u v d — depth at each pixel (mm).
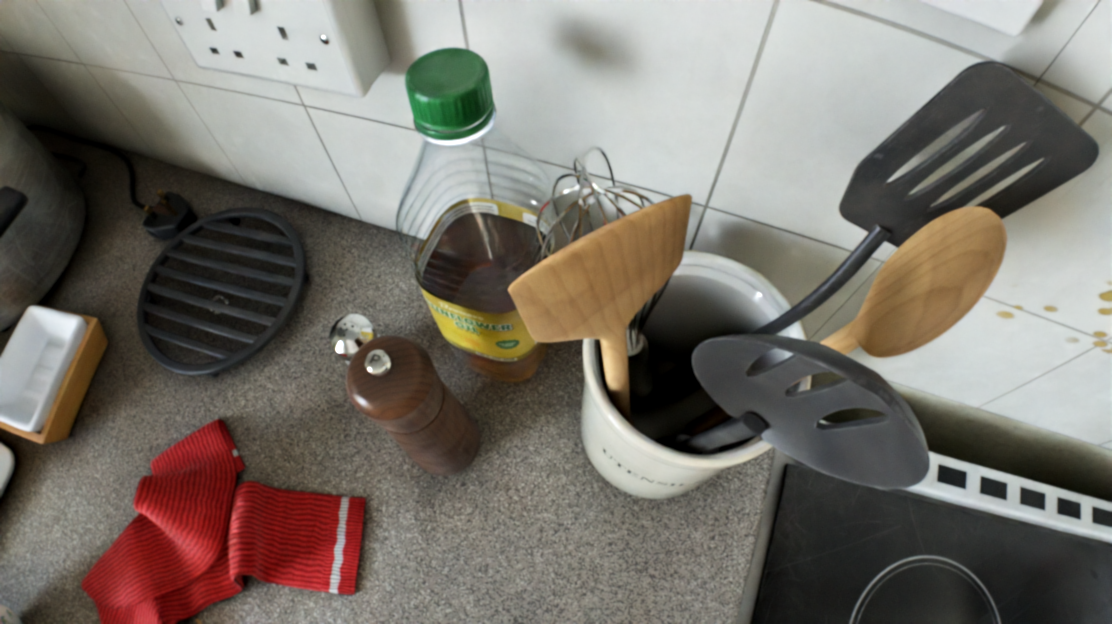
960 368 385
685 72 255
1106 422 370
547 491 398
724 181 311
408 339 280
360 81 288
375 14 280
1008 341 335
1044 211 237
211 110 423
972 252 161
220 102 408
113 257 491
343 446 410
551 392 436
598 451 354
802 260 347
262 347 433
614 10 238
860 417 540
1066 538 378
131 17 340
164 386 427
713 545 379
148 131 499
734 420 192
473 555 374
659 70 259
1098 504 379
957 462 404
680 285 332
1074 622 342
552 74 284
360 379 265
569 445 415
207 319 460
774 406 175
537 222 206
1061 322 297
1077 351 313
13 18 384
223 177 534
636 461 299
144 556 342
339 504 384
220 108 416
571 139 324
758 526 387
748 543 380
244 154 474
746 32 224
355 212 501
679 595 362
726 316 346
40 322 414
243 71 307
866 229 237
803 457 172
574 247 141
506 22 262
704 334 380
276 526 371
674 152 305
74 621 325
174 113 448
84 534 359
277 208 521
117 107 475
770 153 280
